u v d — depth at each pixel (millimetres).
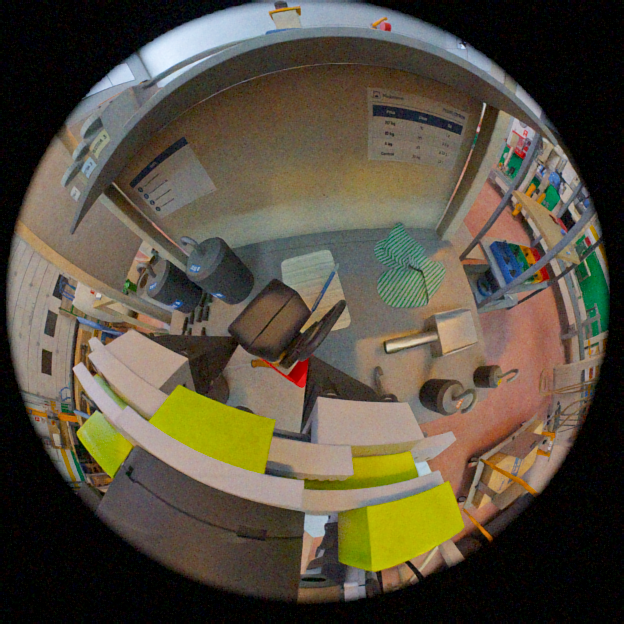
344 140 208
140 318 1514
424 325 311
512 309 803
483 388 219
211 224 382
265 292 97
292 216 389
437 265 333
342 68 78
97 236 278
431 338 264
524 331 688
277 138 204
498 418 531
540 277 360
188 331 393
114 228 357
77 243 185
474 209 1261
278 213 377
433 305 321
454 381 196
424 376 273
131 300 474
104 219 293
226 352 99
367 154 230
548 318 560
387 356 306
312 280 390
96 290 298
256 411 306
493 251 530
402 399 267
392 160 232
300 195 330
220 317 404
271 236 453
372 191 312
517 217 1091
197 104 105
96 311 932
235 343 114
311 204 355
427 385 249
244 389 328
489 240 571
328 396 62
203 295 442
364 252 401
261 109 147
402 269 362
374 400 62
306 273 400
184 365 54
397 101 116
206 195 296
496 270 508
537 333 603
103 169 53
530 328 663
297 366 254
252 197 325
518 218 1081
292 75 93
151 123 61
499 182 1138
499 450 324
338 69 81
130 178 174
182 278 366
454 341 279
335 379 82
